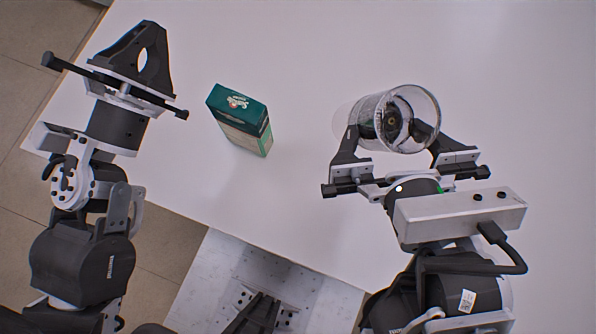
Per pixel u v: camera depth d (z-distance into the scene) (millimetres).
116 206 353
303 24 753
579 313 607
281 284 848
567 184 667
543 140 690
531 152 683
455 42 747
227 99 512
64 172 345
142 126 372
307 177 664
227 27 748
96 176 349
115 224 354
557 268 626
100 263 343
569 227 646
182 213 642
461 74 727
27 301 1276
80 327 336
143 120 367
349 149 357
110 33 740
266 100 704
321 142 683
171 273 1309
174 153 672
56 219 375
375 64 730
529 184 666
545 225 646
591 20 767
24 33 1571
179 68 721
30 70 1523
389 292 321
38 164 1412
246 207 647
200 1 765
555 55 742
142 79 359
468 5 772
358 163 330
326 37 745
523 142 689
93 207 356
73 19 1594
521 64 735
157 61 385
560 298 613
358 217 645
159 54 380
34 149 670
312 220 642
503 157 680
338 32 749
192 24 749
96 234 339
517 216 240
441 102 709
